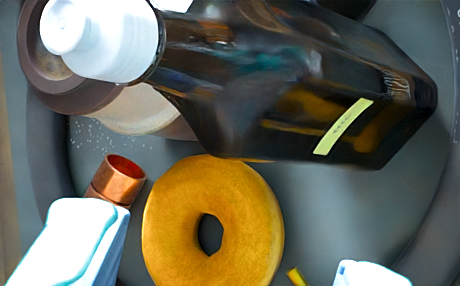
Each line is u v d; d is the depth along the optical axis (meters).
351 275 0.144
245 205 0.495
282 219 0.510
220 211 0.506
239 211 0.496
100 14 0.274
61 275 0.116
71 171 0.621
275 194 0.525
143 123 0.489
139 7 0.282
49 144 0.608
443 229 0.444
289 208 0.519
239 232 0.495
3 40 0.663
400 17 0.481
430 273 0.448
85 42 0.272
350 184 0.497
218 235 0.548
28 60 0.454
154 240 0.531
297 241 0.516
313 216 0.510
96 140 0.608
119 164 0.584
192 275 0.516
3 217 0.665
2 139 0.666
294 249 0.517
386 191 0.485
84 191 0.614
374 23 0.490
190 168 0.518
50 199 0.603
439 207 0.446
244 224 0.495
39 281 0.114
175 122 0.488
